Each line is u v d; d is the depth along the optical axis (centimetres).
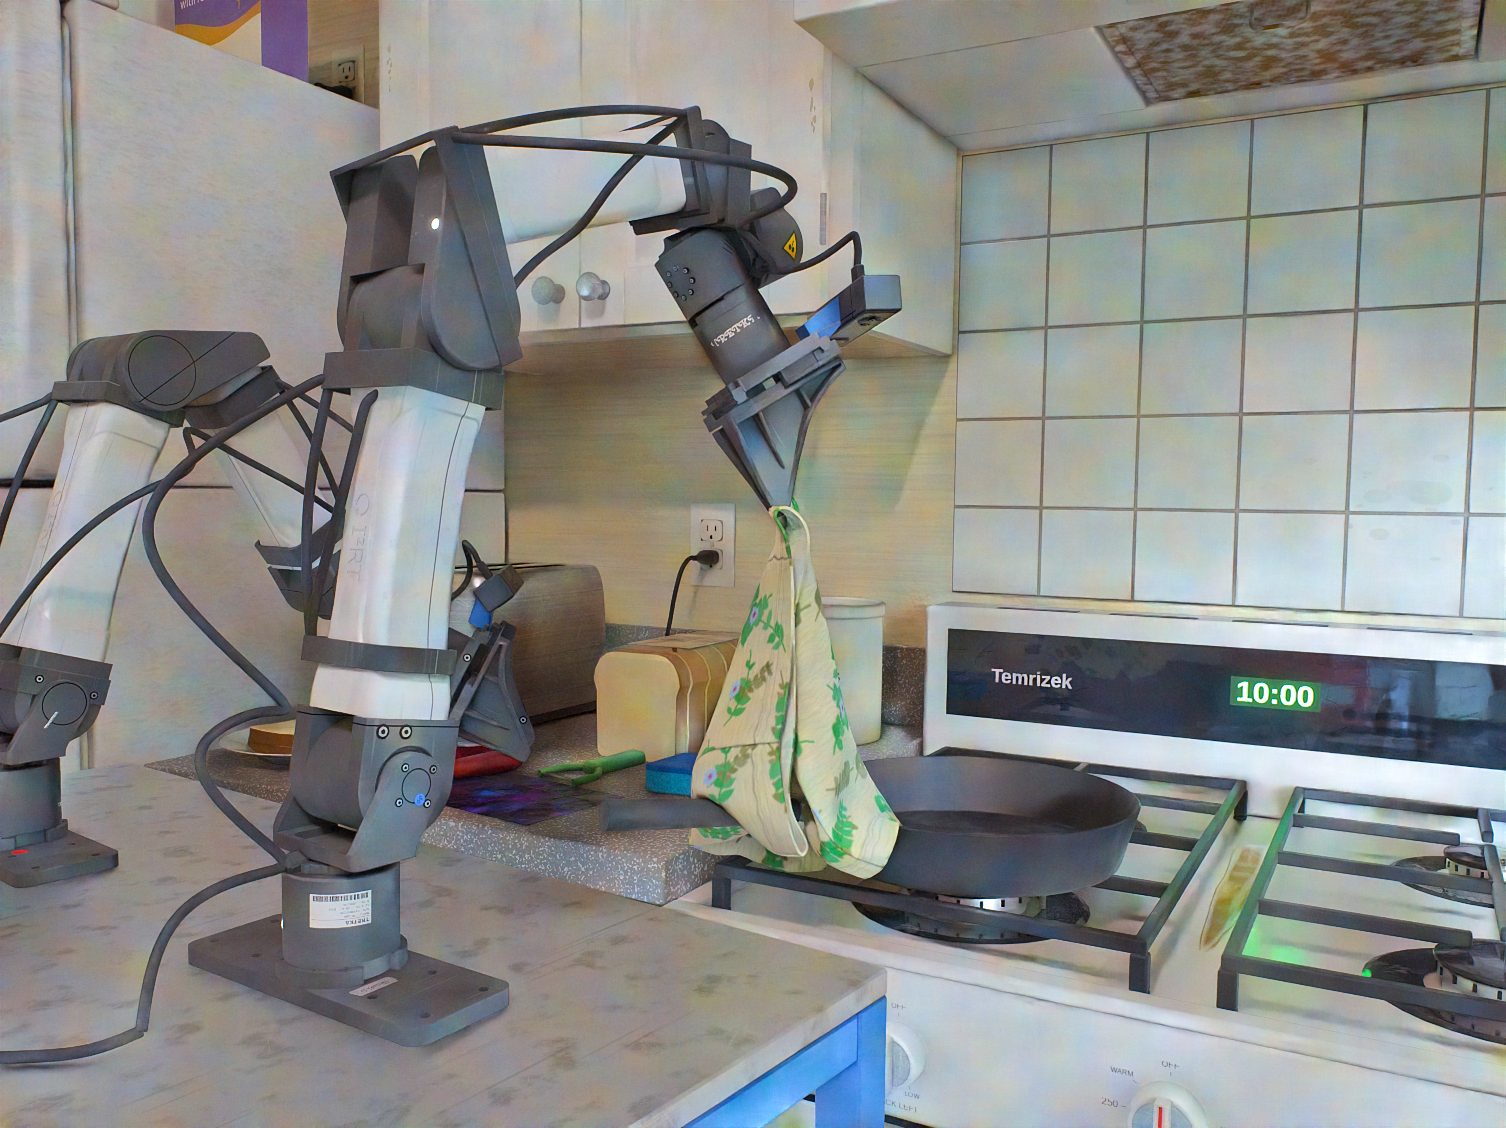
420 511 67.7
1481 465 121.0
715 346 87.9
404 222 70.5
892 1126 84.0
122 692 126.1
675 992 67.0
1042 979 79.7
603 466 173.1
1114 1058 76.7
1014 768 108.1
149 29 125.6
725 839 92.0
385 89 146.2
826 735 86.2
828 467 156.1
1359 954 87.2
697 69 125.6
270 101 138.9
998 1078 80.5
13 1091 55.1
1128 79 119.8
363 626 66.5
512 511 181.5
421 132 144.1
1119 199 136.3
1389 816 118.6
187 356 96.0
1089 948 87.7
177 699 131.8
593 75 131.7
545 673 147.8
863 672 138.1
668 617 157.9
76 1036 60.8
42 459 117.7
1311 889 101.7
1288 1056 71.8
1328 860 96.9
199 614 66.4
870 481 153.4
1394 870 94.7
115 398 92.7
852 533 155.0
